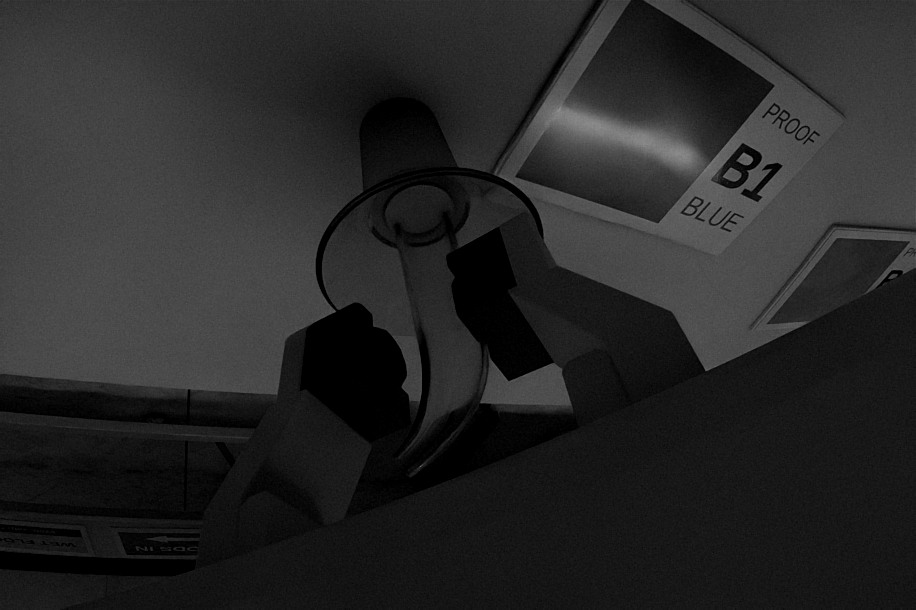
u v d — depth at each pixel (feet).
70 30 0.318
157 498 7.348
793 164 0.543
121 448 6.176
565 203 0.527
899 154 0.571
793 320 0.805
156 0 0.321
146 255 0.479
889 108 0.512
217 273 0.515
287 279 0.541
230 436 5.575
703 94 0.456
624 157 0.496
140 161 0.408
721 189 0.552
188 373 0.621
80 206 0.424
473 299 0.261
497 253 0.274
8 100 0.339
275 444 0.263
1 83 0.329
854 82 0.478
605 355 0.197
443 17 0.375
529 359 0.286
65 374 0.578
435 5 0.367
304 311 0.581
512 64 0.414
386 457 7.579
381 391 0.302
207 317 0.557
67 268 0.468
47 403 5.255
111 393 5.342
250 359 0.624
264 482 0.256
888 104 0.507
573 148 0.478
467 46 0.395
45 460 6.087
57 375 0.576
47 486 6.587
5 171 0.380
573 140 0.471
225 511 0.245
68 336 0.534
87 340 0.544
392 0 0.358
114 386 5.266
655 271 0.649
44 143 0.373
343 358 0.282
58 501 6.962
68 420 4.950
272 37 0.360
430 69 0.404
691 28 0.404
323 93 0.402
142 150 0.401
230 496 0.250
